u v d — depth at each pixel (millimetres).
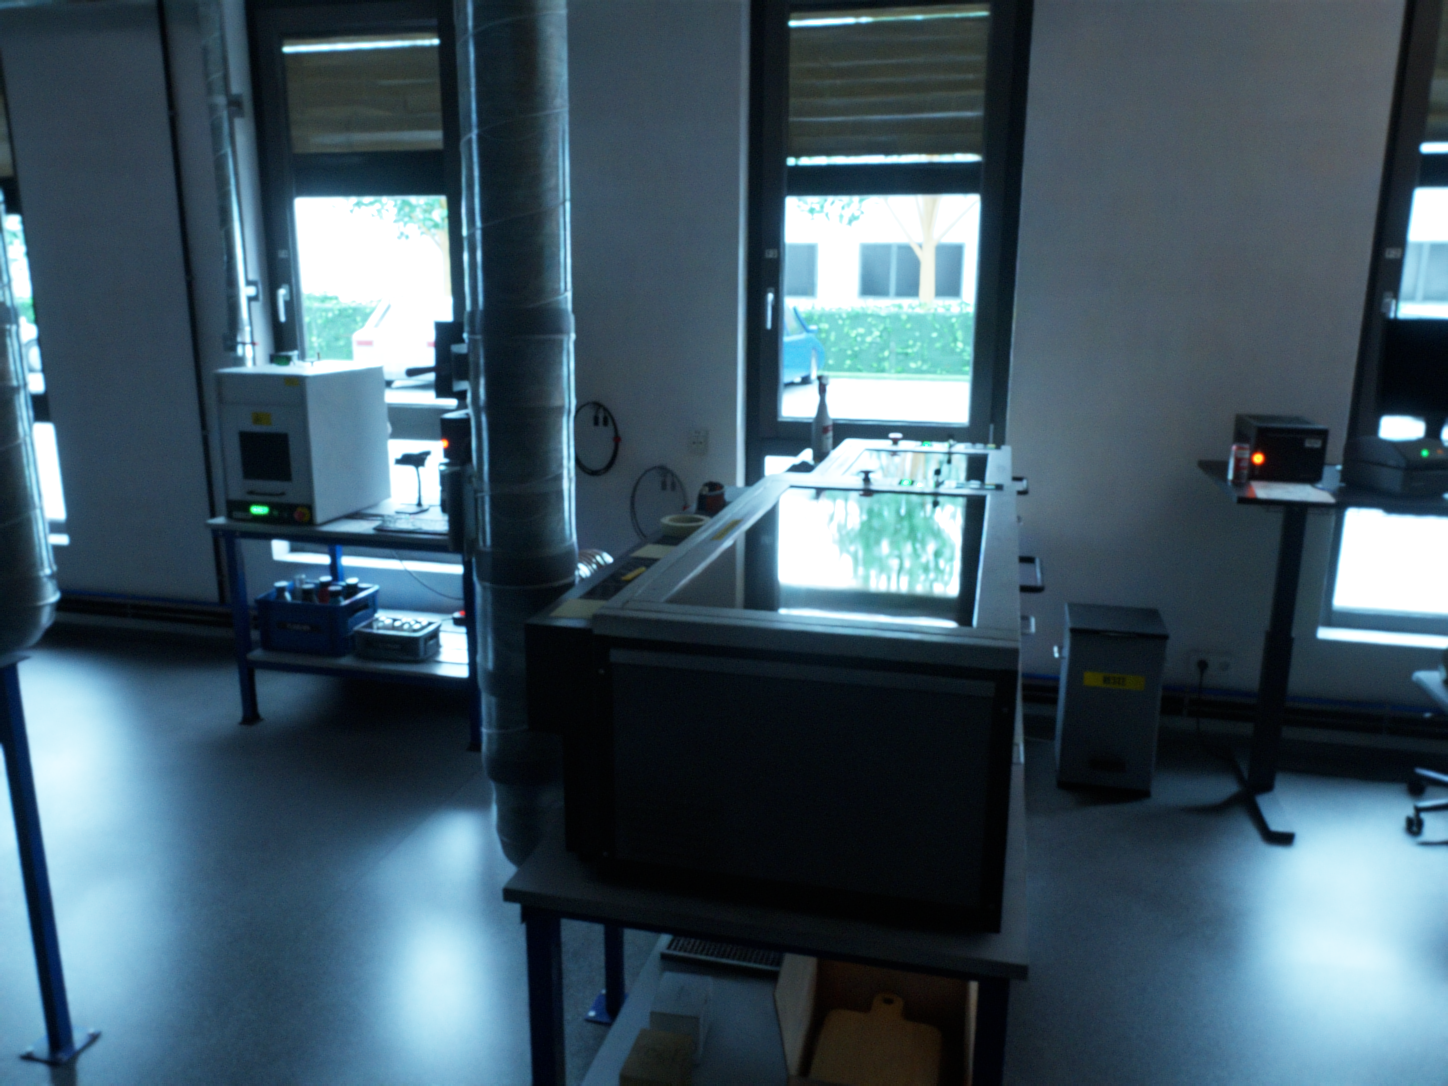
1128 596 4311
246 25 4828
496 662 2010
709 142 4319
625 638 1637
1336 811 3823
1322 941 3066
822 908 1650
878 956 1600
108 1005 2768
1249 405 4051
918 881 1603
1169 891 3314
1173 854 3529
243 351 4860
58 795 3889
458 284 4834
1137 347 4101
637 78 4332
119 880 3343
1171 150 3928
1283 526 3721
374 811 3785
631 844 1702
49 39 4929
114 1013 2738
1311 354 3963
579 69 4380
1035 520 4334
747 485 4733
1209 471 3862
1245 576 4188
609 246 4510
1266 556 4153
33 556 2301
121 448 5325
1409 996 2831
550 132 1821
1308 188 3850
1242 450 3520
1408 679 4127
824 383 3468
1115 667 3828
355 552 5289
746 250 4496
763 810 1640
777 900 1665
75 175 5052
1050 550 4346
